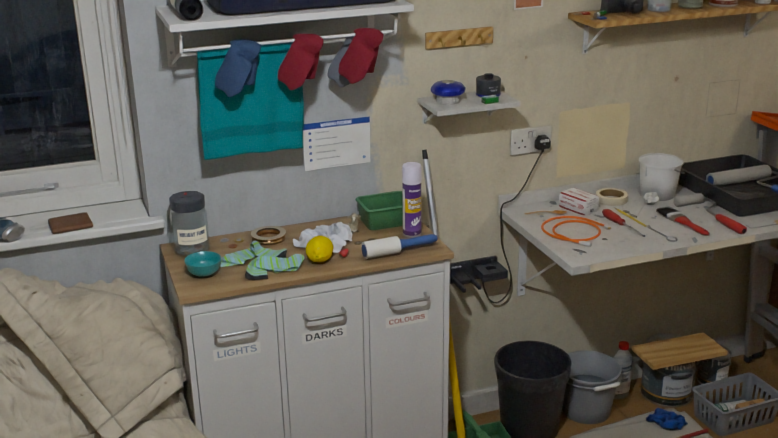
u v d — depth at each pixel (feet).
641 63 10.471
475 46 9.734
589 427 11.197
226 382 8.770
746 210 10.133
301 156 9.547
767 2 10.146
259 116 8.828
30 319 8.007
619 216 10.068
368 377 9.275
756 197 10.081
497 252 10.763
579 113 10.436
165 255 9.084
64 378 8.025
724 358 11.722
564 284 11.249
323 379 9.111
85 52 9.043
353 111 9.554
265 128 8.895
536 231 9.925
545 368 11.241
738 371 12.238
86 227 8.973
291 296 8.671
